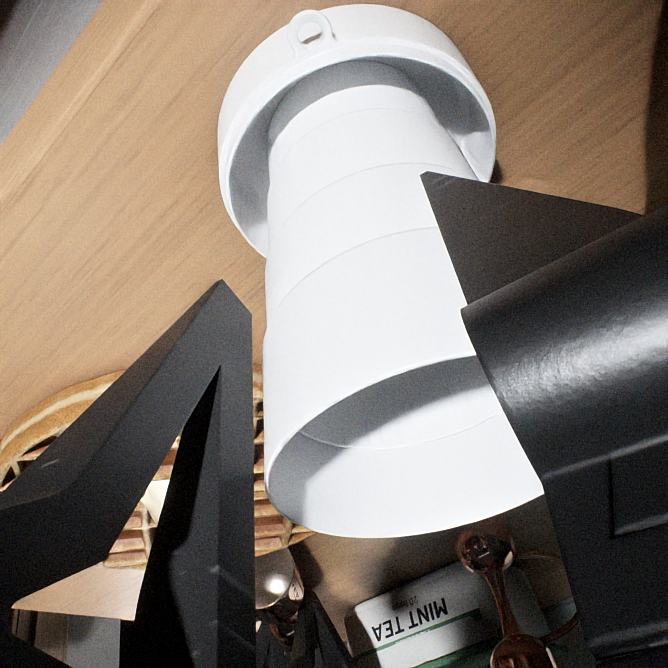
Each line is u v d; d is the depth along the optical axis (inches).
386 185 5.18
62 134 6.94
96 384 9.98
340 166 5.58
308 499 5.67
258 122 7.16
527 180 8.54
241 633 3.97
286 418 4.40
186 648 3.86
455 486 6.24
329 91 6.46
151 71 6.58
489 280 2.68
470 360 6.69
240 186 7.67
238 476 4.43
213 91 6.86
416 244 4.62
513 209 3.14
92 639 61.37
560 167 8.47
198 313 4.63
